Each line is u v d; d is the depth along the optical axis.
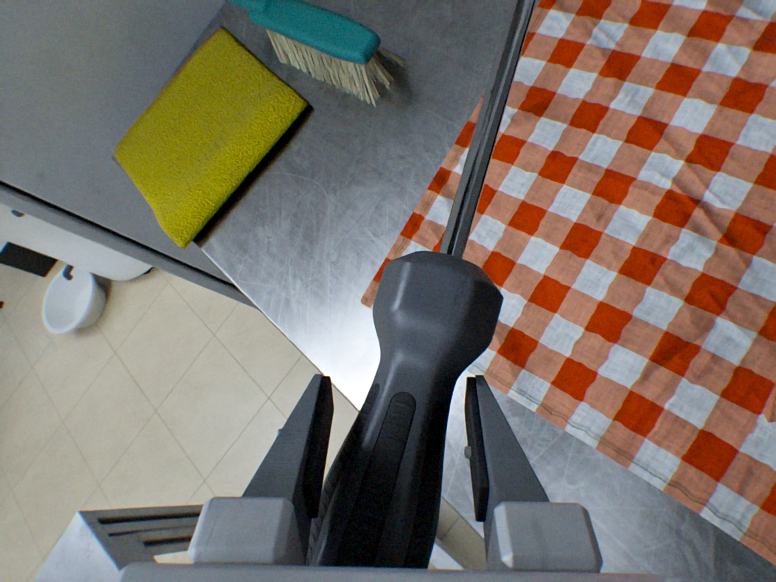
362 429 0.128
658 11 0.443
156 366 1.821
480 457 0.115
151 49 0.706
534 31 0.487
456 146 0.489
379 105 0.540
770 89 0.391
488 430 0.116
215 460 1.619
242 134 0.581
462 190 0.139
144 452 1.743
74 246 1.694
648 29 0.442
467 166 0.140
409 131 0.516
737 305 0.364
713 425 0.351
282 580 0.077
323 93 0.576
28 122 0.660
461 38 0.520
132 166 0.662
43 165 0.697
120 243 0.832
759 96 0.393
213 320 1.770
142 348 1.871
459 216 0.137
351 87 0.552
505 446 0.112
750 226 0.372
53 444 1.929
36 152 0.684
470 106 0.495
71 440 1.896
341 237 0.516
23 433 2.011
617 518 0.361
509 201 0.453
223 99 0.626
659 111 0.420
